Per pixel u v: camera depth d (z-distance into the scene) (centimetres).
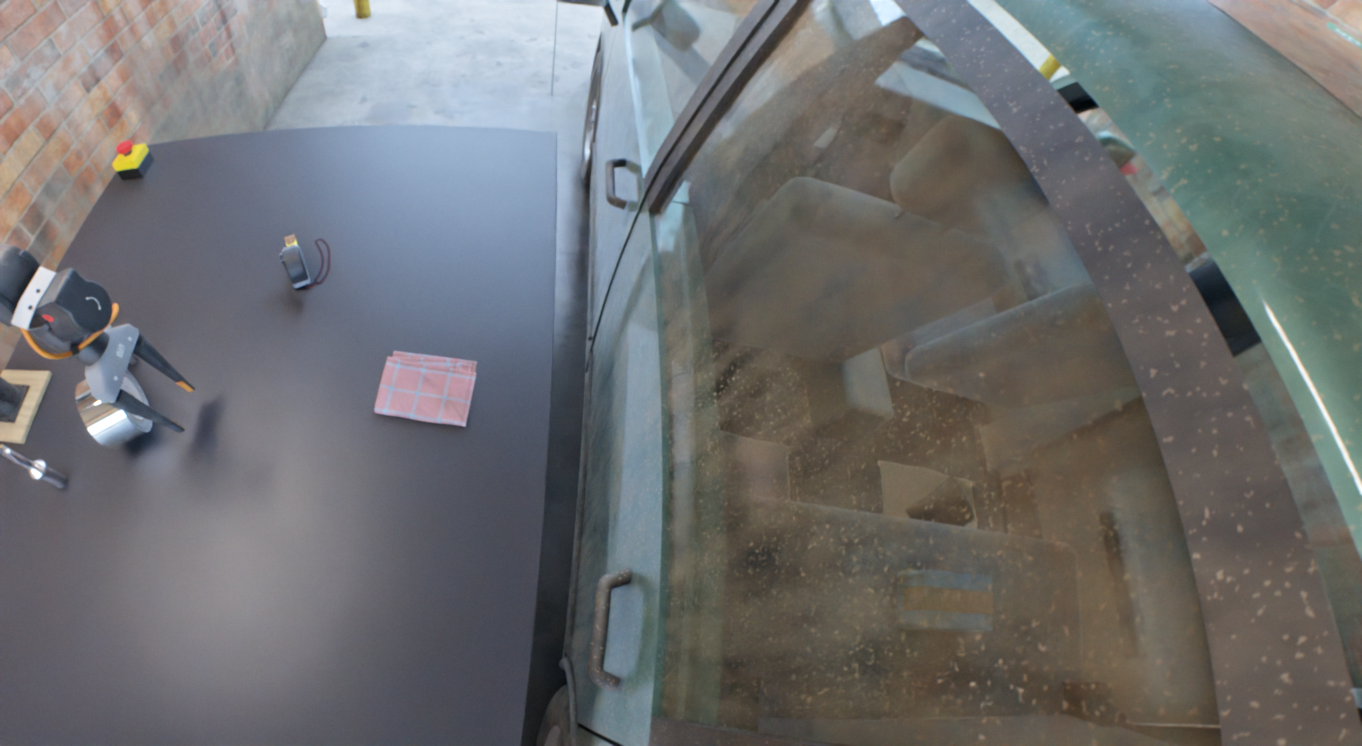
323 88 245.1
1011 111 20.3
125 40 128.1
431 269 84.5
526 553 67.0
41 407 80.1
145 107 148.8
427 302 82.0
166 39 146.2
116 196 100.3
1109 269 15.5
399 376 76.8
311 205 92.5
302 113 236.4
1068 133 17.0
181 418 77.1
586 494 110.6
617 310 96.2
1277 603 8.1
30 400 79.6
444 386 75.7
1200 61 10.6
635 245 86.1
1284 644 7.7
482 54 250.9
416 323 80.6
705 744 41.2
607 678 62.4
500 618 64.2
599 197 132.1
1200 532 11.1
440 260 85.2
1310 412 7.8
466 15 273.6
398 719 60.3
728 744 38.3
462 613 64.7
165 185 99.6
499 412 74.3
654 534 61.4
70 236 133.7
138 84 141.5
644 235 80.8
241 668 63.3
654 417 67.5
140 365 81.5
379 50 258.9
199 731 60.4
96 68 121.4
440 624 64.3
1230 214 10.1
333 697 61.6
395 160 96.1
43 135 111.8
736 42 53.3
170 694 62.2
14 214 110.7
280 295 84.5
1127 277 14.6
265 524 70.2
